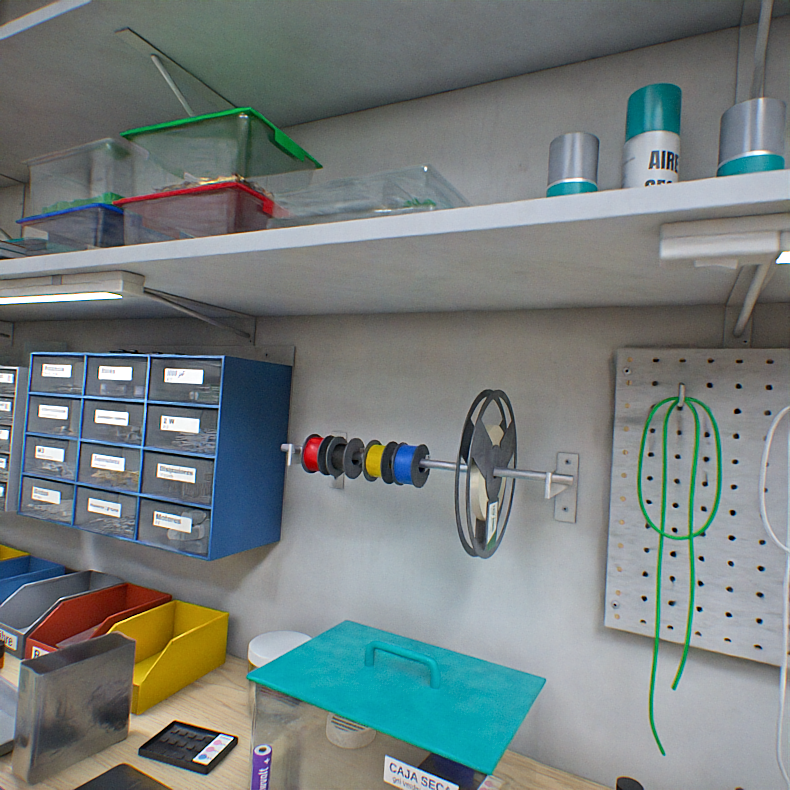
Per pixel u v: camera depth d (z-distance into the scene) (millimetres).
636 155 546
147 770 583
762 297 540
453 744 470
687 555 565
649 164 538
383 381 762
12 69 758
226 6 607
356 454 654
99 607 885
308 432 814
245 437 744
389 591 740
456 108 734
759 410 544
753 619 537
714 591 553
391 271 528
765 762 545
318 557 794
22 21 673
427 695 548
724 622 548
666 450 539
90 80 771
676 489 573
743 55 584
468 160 722
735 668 560
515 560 666
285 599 816
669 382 581
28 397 889
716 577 553
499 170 702
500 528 676
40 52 715
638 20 589
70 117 880
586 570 629
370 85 737
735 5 561
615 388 625
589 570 627
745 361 552
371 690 550
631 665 603
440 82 721
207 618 839
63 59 726
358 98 770
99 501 797
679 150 551
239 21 630
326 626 782
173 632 863
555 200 369
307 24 627
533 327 671
